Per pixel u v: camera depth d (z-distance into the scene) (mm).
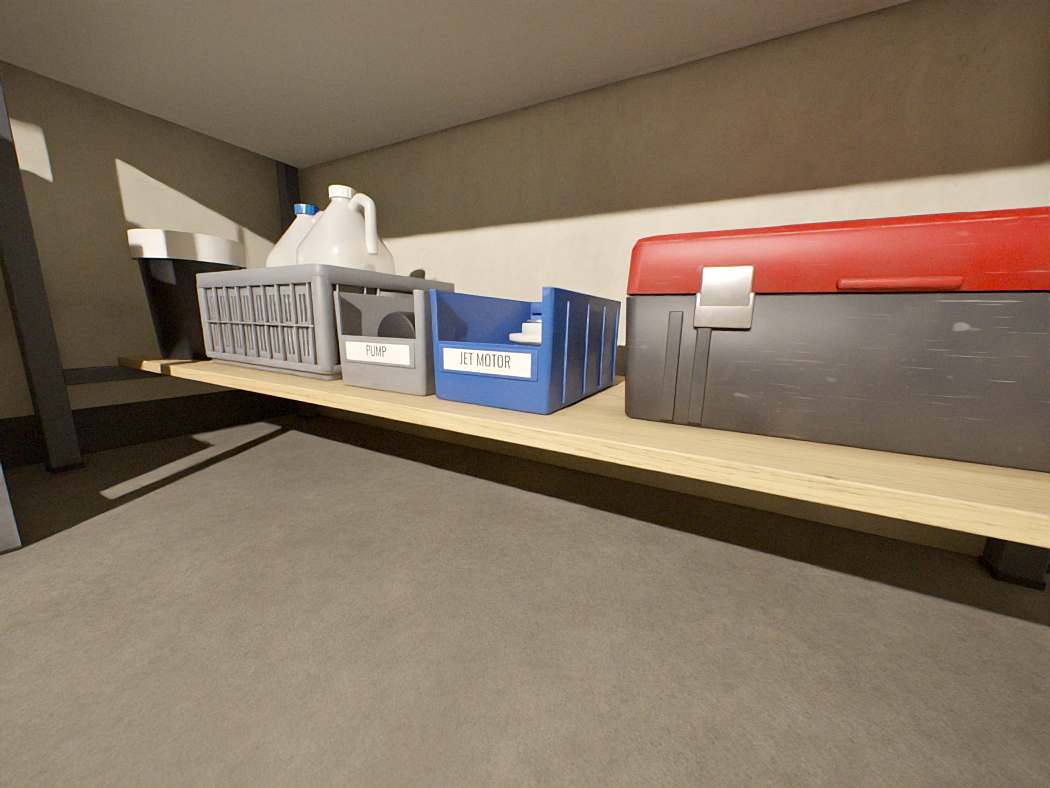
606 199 707
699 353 343
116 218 849
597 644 377
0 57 630
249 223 1076
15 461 762
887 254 279
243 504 638
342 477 756
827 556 533
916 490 232
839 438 314
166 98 738
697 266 336
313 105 750
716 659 364
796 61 551
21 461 768
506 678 339
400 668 346
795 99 558
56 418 734
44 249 767
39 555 492
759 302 319
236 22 542
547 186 757
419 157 893
